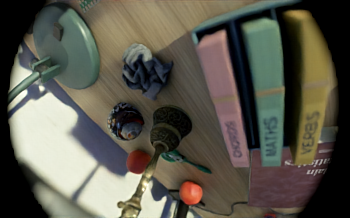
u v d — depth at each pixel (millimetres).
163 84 184
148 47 181
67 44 192
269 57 77
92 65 208
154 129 211
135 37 178
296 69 86
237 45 108
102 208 319
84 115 363
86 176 319
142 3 151
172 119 217
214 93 103
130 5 156
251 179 234
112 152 391
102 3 163
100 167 352
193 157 293
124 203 141
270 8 87
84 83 236
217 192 356
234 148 129
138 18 163
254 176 227
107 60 213
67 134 317
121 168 396
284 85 124
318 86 75
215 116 214
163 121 214
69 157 305
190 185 335
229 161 266
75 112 347
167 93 216
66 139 312
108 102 273
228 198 361
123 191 376
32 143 255
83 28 180
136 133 257
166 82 187
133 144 337
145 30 169
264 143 115
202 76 182
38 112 281
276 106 93
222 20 96
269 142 113
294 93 99
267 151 119
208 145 257
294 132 112
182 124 222
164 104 231
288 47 93
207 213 478
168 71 182
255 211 369
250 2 121
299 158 112
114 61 211
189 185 335
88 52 195
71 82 244
